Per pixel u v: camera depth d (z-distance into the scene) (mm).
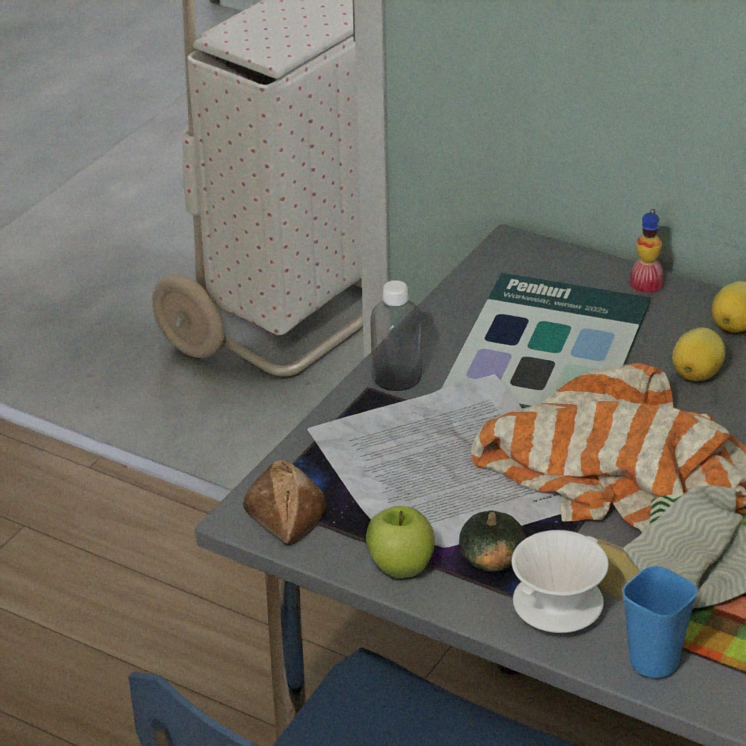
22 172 4406
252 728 3054
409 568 2176
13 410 3708
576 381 2437
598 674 2084
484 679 3126
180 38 4903
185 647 3199
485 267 2702
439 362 2531
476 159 2798
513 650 2115
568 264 2703
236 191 3554
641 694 2059
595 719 3052
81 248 4152
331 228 3669
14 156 4463
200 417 3682
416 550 2167
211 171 3572
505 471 2331
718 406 2444
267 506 2259
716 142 2580
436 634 2159
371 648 3187
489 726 2421
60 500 3500
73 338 3894
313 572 2221
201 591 3304
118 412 3700
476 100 2745
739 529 2239
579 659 2102
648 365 2515
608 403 2324
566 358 2521
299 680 2437
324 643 3199
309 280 3677
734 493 2255
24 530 3438
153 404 3717
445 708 2444
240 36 3489
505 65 2690
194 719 1947
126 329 3914
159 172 4392
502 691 3104
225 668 3159
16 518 3464
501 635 2134
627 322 2581
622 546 2243
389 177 2897
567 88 2657
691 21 2508
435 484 2332
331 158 3592
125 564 3362
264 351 3843
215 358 3829
